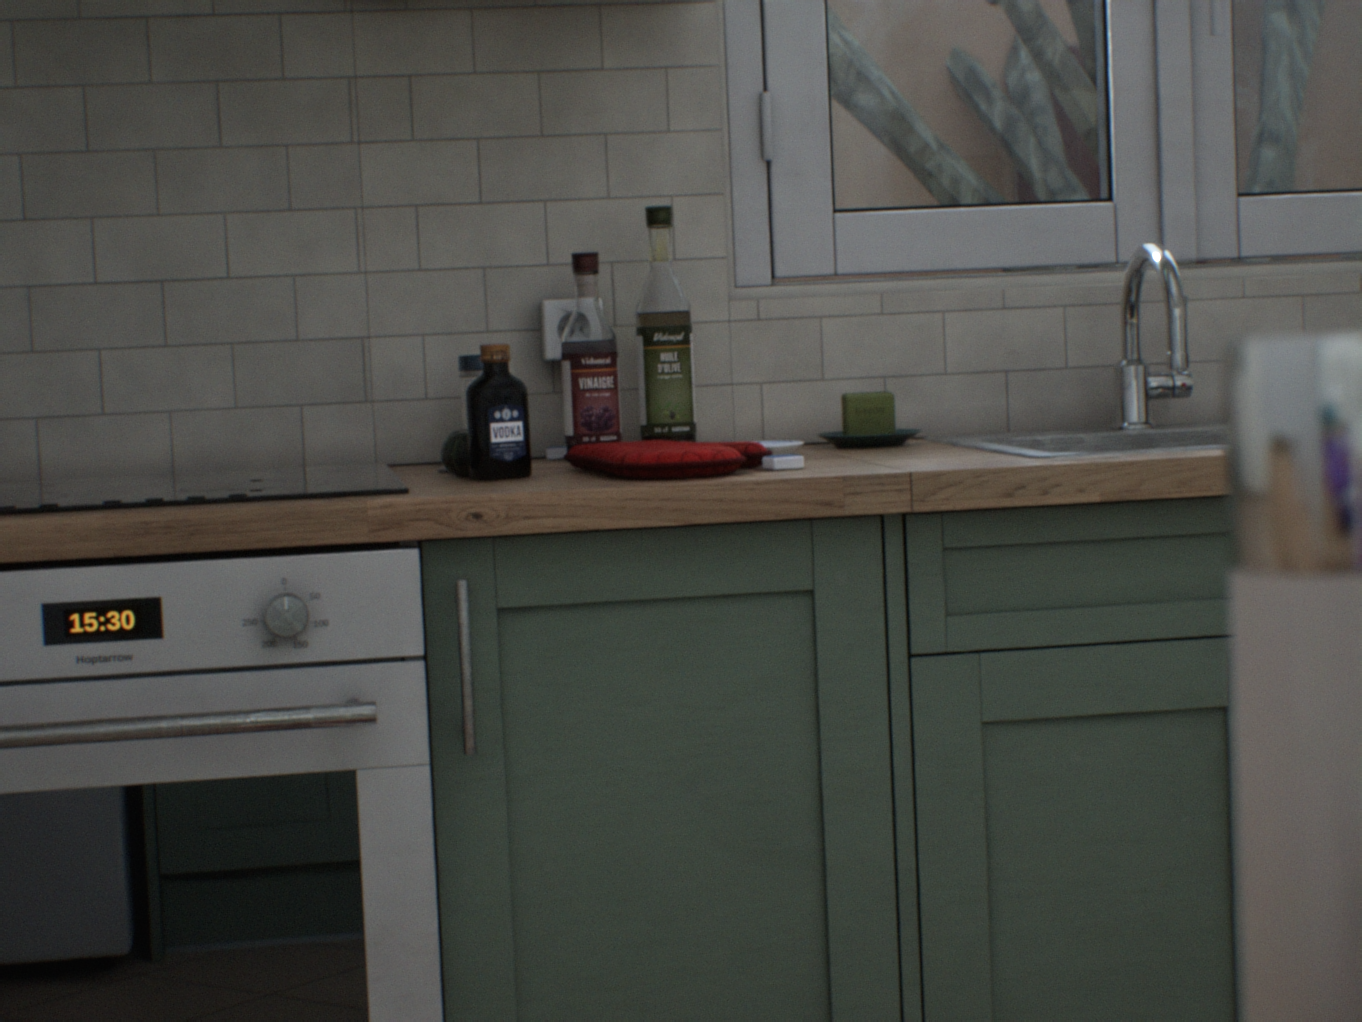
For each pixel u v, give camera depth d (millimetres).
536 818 2754
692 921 2784
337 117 3246
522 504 2683
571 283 3299
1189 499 2825
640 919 2776
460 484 2855
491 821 2739
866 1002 2808
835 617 2778
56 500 2782
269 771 2662
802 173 3347
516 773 2748
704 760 2775
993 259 3390
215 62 3221
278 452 3260
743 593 2763
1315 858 485
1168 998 2864
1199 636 2836
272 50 3230
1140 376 3316
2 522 2612
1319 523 479
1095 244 3408
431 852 2690
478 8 3262
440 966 2761
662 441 3007
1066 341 3393
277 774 2663
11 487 3063
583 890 2765
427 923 2694
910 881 2806
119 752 2639
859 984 2805
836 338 3350
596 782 2760
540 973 2764
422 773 2684
